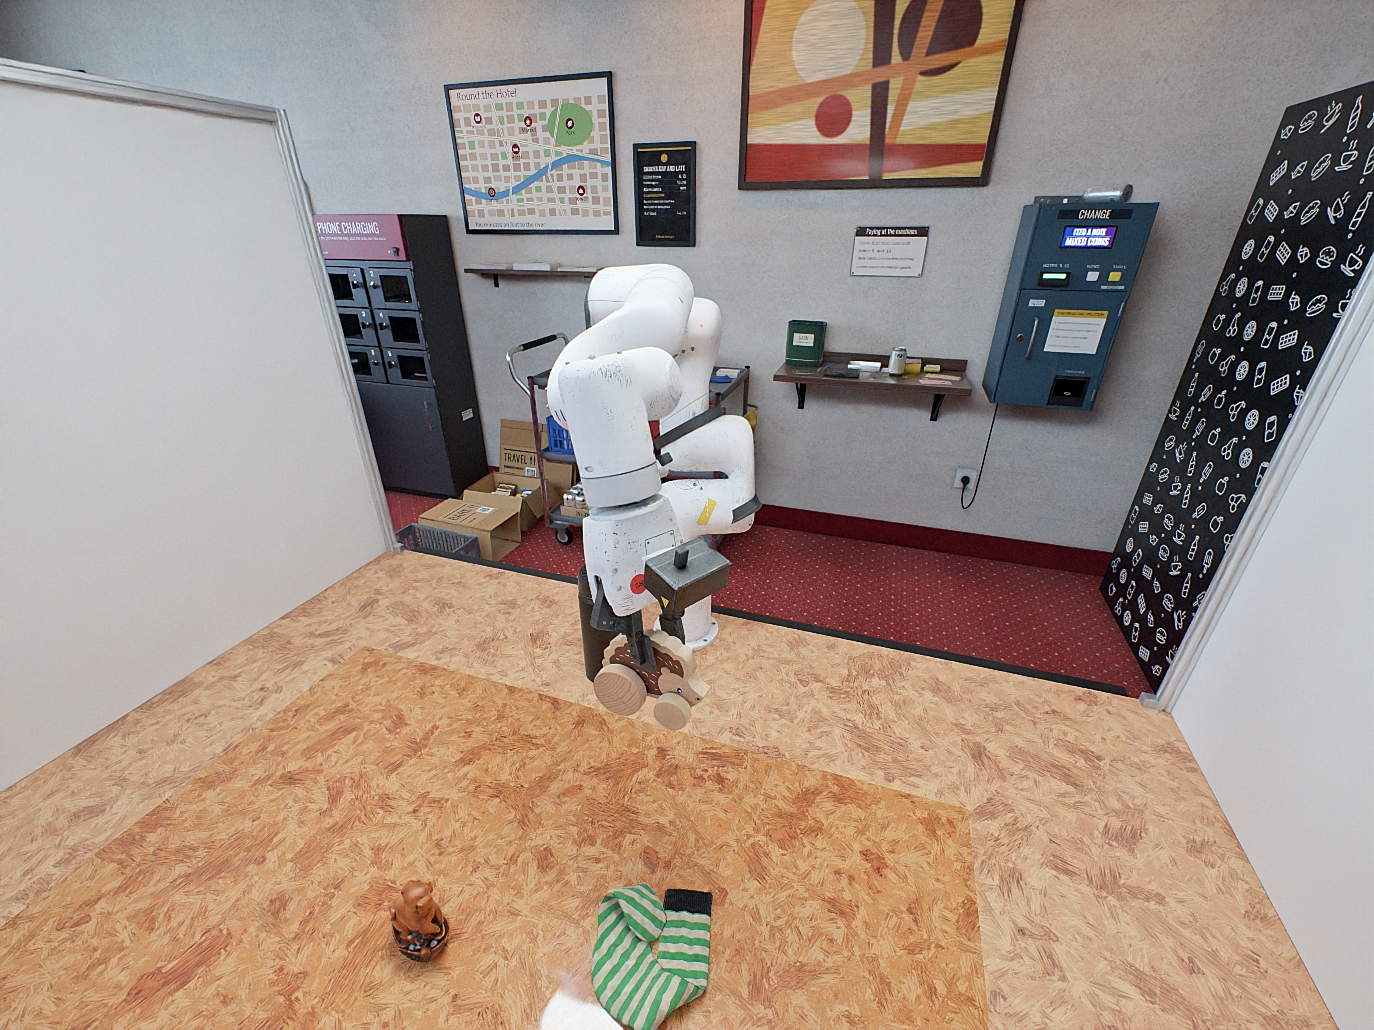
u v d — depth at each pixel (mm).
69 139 776
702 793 807
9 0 3368
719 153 2539
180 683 1002
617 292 776
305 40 2912
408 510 3431
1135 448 2516
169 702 962
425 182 3032
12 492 775
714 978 609
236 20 2982
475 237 3075
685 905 667
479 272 3013
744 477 961
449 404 3290
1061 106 2120
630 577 559
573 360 646
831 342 2728
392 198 3131
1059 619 2483
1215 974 613
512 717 931
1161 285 2249
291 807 788
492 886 694
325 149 3133
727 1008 586
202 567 1015
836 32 2224
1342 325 682
